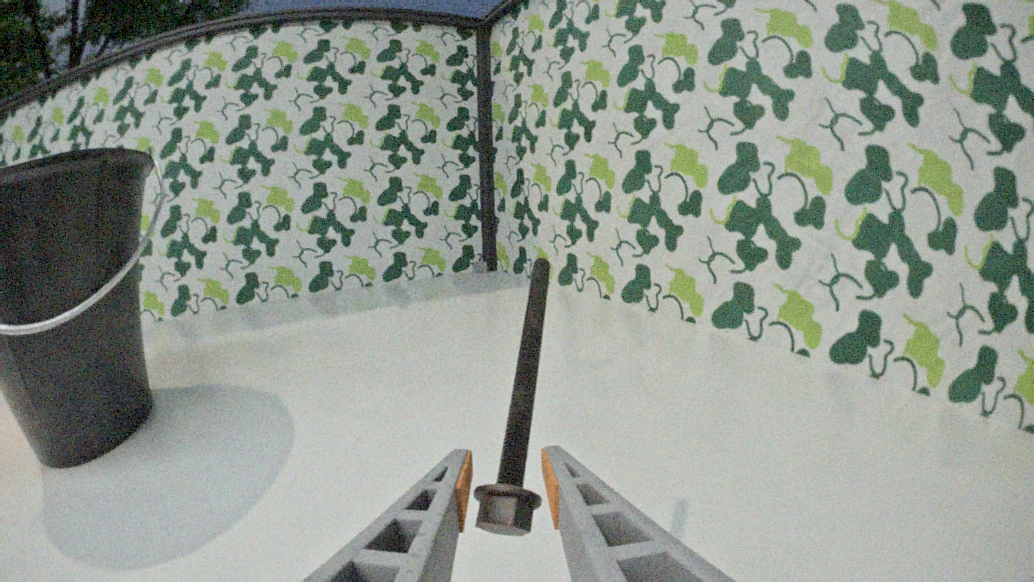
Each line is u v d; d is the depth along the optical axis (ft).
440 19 2.640
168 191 1.941
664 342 1.536
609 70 1.896
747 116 1.292
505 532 0.295
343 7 2.210
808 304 1.223
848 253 1.037
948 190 0.580
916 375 0.790
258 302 2.517
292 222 2.549
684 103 1.551
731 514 0.588
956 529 0.238
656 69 1.628
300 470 0.761
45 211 0.342
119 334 0.709
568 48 2.130
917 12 0.395
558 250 2.621
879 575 0.289
